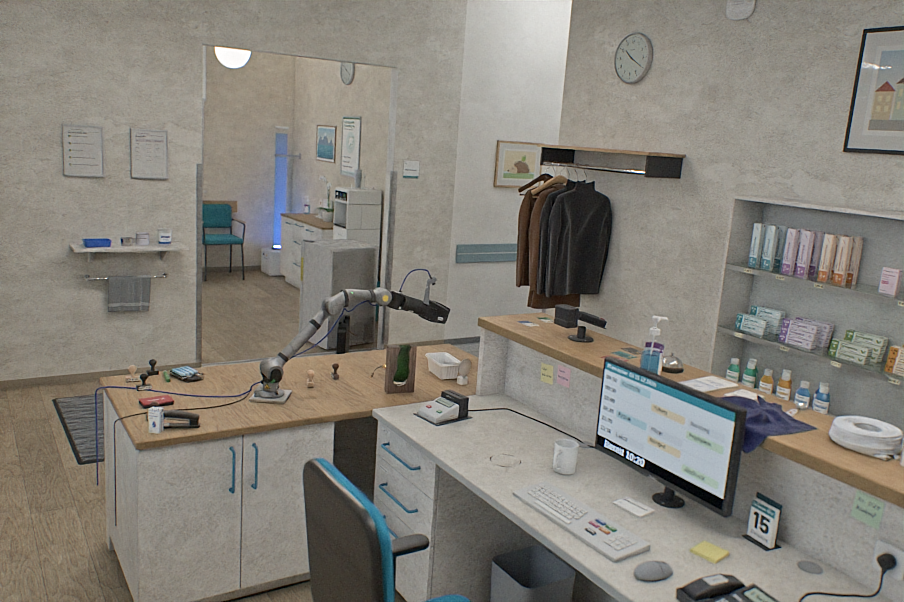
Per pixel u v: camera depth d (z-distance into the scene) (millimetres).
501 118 6704
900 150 3465
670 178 4604
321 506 1906
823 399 3655
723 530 2301
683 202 4530
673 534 2256
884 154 3545
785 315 3993
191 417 2769
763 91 4052
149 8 5089
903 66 3438
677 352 4624
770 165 4038
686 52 4460
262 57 9243
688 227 4508
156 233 5400
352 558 1777
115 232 5260
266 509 2958
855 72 3640
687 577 2034
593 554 2114
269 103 9398
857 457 2020
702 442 2236
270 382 3077
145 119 5213
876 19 3548
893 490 1845
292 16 5586
